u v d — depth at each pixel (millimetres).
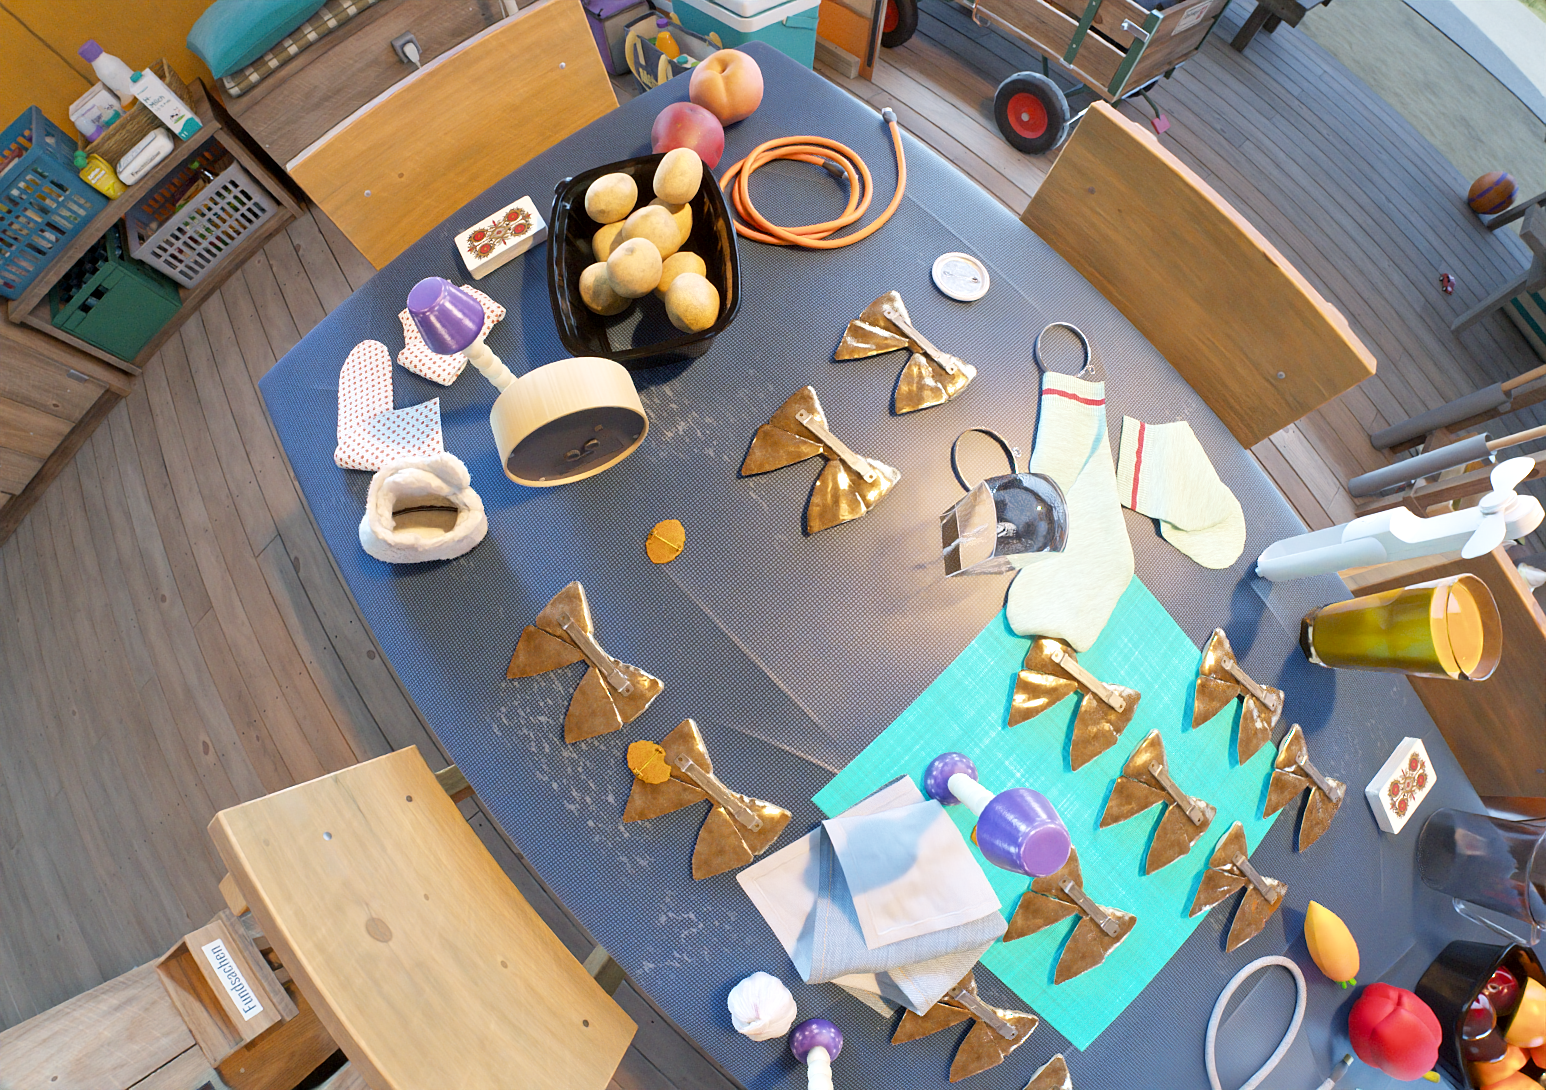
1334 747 381
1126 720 386
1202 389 516
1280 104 1625
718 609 416
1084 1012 339
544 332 468
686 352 438
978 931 330
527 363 462
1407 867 349
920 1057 336
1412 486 1039
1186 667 401
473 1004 338
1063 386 445
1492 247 1509
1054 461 432
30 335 992
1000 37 1627
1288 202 1482
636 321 469
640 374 458
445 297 293
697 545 426
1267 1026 324
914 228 492
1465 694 387
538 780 386
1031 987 346
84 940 938
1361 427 1283
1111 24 984
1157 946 349
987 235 489
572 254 442
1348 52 1798
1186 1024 331
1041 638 402
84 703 1100
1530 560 917
